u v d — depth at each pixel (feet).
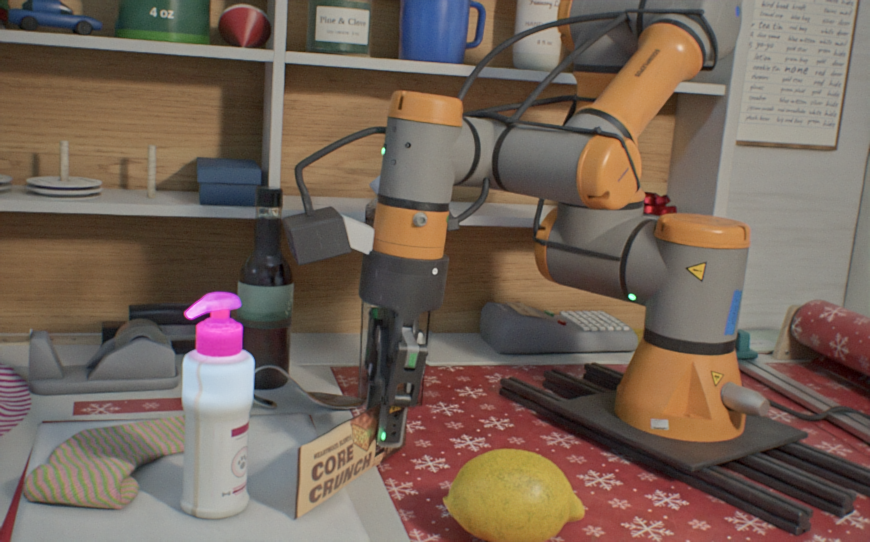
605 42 3.067
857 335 3.848
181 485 2.600
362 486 2.684
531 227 4.321
